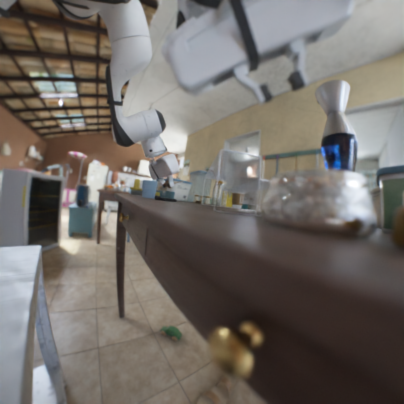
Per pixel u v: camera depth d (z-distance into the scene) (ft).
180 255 0.549
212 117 10.031
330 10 0.212
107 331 1.816
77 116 9.254
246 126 8.098
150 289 3.424
